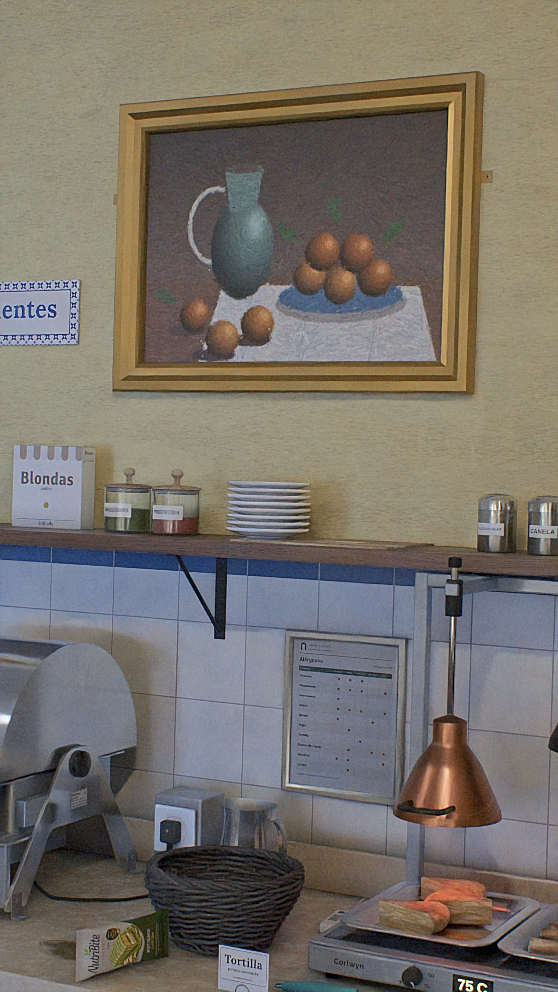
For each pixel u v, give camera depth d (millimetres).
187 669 3049
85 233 3159
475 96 2747
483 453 2778
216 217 3012
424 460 2829
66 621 3177
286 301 2944
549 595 2719
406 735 2841
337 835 2905
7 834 2688
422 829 2716
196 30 3040
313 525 2930
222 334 3007
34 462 3077
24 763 2700
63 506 3049
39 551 3205
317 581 2921
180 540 2783
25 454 3086
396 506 2854
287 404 2954
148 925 2432
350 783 2887
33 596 3214
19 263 3233
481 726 2776
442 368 2788
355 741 2882
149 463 3092
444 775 2442
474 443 2785
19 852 2774
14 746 2673
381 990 2346
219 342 3010
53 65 3192
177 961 2455
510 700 2752
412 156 2828
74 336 3164
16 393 3238
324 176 2908
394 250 2845
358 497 2888
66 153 3179
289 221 2941
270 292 2960
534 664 2732
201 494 3039
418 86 2794
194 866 2667
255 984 2224
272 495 2761
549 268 2722
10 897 2651
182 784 3055
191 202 3037
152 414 3089
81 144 3162
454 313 2776
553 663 2716
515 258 2750
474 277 2764
